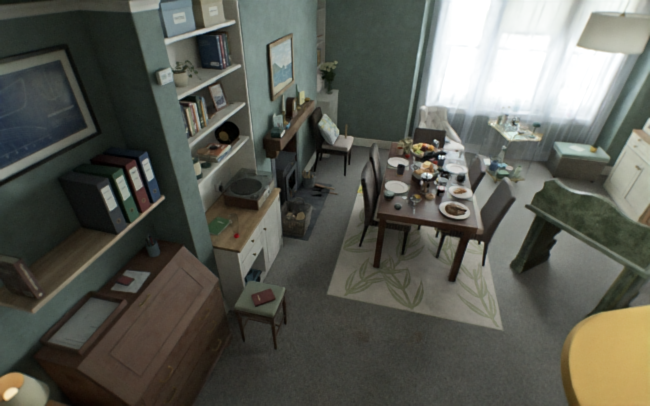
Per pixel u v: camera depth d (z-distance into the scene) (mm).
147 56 1766
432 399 2561
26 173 1557
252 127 3139
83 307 1931
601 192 4967
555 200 2972
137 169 1887
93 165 1799
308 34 4334
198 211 2458
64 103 1673
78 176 1706
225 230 2896
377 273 3593
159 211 2365
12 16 1404
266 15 3064
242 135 3190
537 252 3563
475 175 3723
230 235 2844
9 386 1584
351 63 5395
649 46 4553
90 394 1814
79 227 1868
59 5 1569
